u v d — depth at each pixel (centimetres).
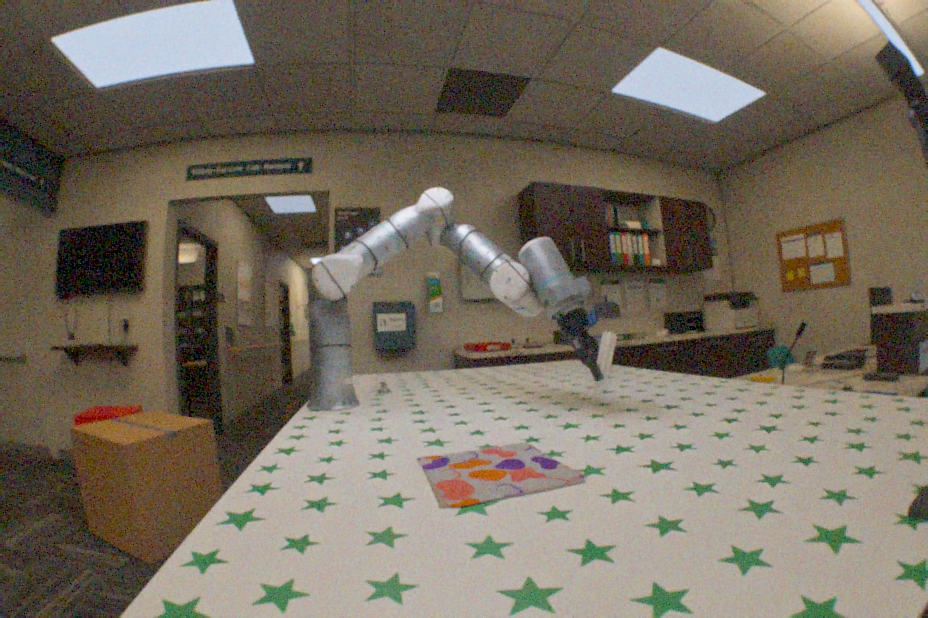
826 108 211.2
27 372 221.4
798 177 279.1
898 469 26.3
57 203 236.7
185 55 172.7
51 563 99.5
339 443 71.6
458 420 88.7
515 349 271.5
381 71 223.8
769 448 46.2
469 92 256.4
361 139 300.7
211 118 247.6
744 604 18.6
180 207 287.4
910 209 169.5
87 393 237.2
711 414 70.7
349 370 109.1
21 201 191.8
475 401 110.7
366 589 27.2
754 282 348.2
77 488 182.2
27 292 225.7
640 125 295.4
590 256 301.1
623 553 29.7
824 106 209.4
